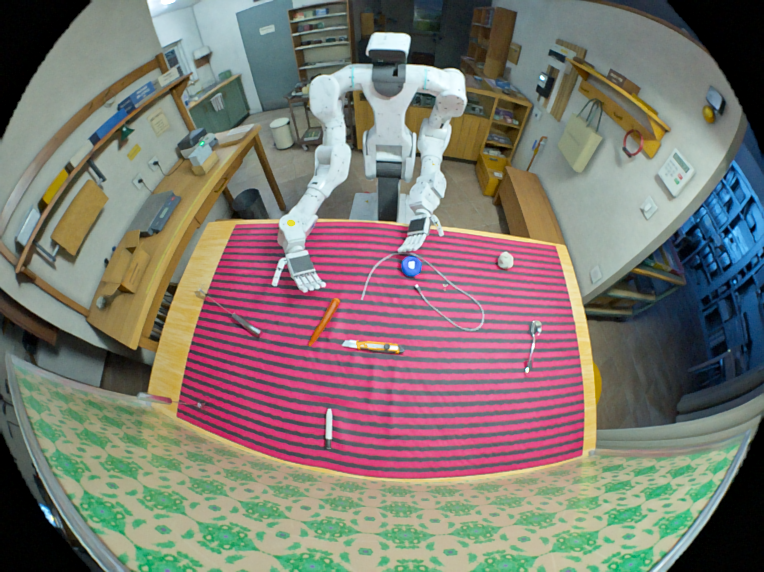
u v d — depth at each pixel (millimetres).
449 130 888
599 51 570
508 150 2181
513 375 670
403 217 1390
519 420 600
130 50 416
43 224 339
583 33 604
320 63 2582
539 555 133
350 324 764
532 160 1701
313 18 1948
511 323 750
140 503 122
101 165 639
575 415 580
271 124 2337
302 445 588
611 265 917
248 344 730
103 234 775
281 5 1688
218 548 125
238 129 1286
